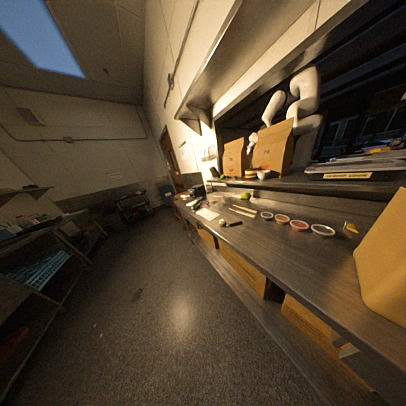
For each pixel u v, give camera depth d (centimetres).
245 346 62.4
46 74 147.0
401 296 16.5
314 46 40.1
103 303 101.5
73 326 89.0
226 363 58.4
